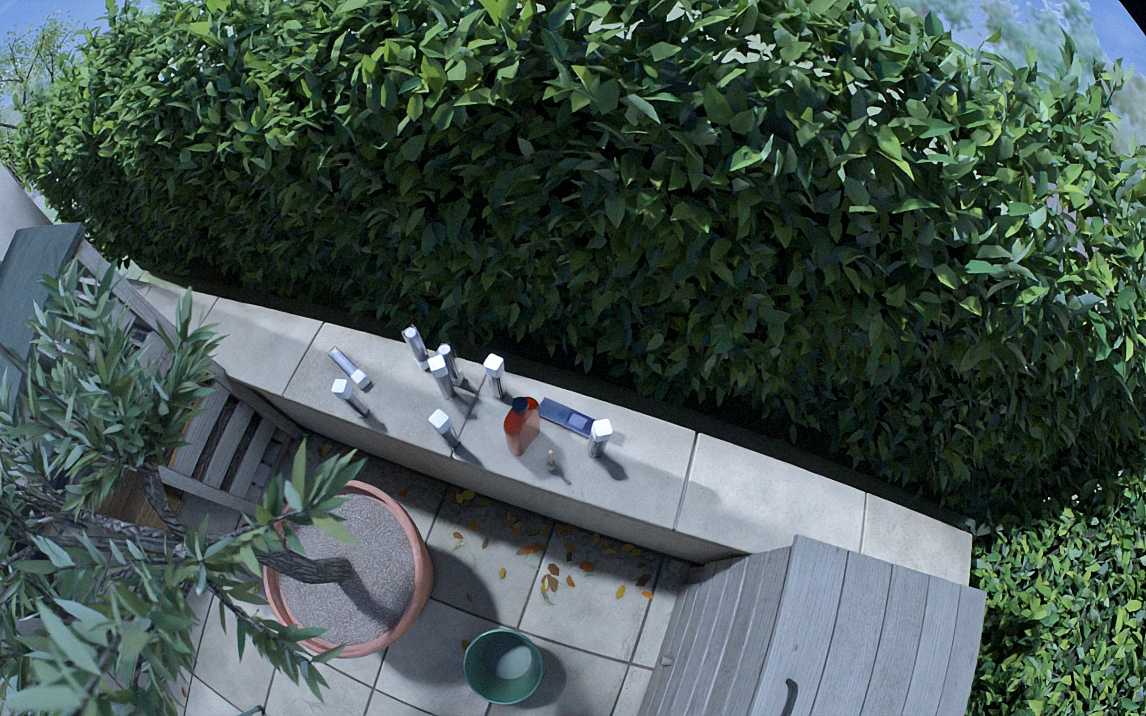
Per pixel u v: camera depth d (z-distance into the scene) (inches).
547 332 51.41
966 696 23.15
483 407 41.53
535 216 30.32
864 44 11.81
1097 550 21.48
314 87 22.04
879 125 14.82
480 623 54.74
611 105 19.17
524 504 56.94
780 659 25.79
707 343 35.22
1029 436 27.17
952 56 9.85
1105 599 17.29
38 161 23.52
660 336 41.05
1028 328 18.54
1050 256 13.08
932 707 23.28
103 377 8.95
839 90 13.72
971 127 12.85
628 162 23.74
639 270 35.72
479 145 26.60
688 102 17.65
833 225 21.44
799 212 25.19
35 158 23.33
